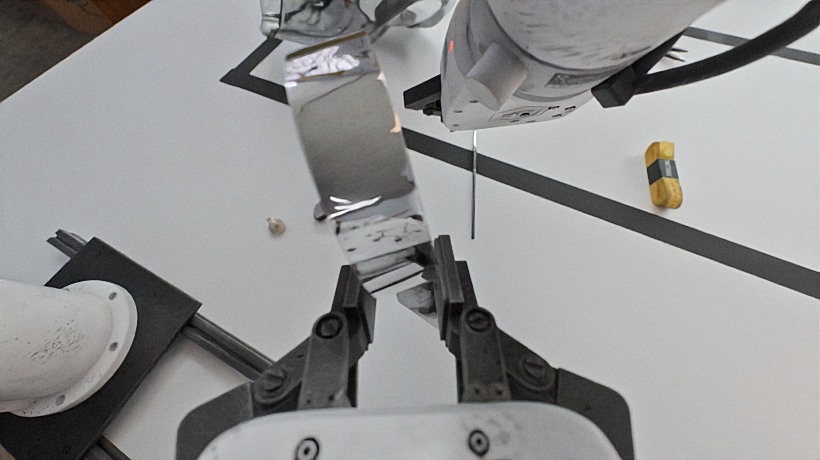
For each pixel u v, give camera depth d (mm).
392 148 68
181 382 282
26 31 2206
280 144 409
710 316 290
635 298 301
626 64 94
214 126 429
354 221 72
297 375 85
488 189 364
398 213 73
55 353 228
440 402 267
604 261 319
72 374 244
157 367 288
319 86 70
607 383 269
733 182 356
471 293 108
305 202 366
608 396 81
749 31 480
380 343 291
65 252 325
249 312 309
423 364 281
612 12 63
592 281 310
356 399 96
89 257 315
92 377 253
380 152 68
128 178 393
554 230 337
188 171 394
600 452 59
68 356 236
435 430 63
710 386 264
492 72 99
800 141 379
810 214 334
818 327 282
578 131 400
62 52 2068
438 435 62
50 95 474
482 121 198
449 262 111
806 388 261
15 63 2034
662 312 294
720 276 307
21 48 2111
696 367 271
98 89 476
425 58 478
